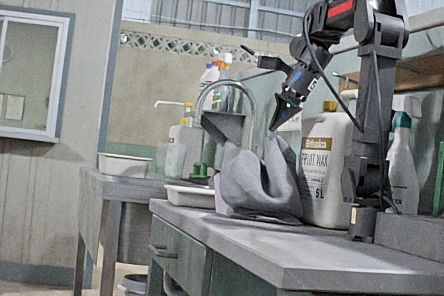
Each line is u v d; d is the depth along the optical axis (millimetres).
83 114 4824
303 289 846
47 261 4763
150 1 9488
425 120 1432
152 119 9369
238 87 2401
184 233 1401
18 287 4535
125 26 9279
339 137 1443
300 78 1505
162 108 9400
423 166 1419
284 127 2270
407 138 1331
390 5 1301
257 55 1541
